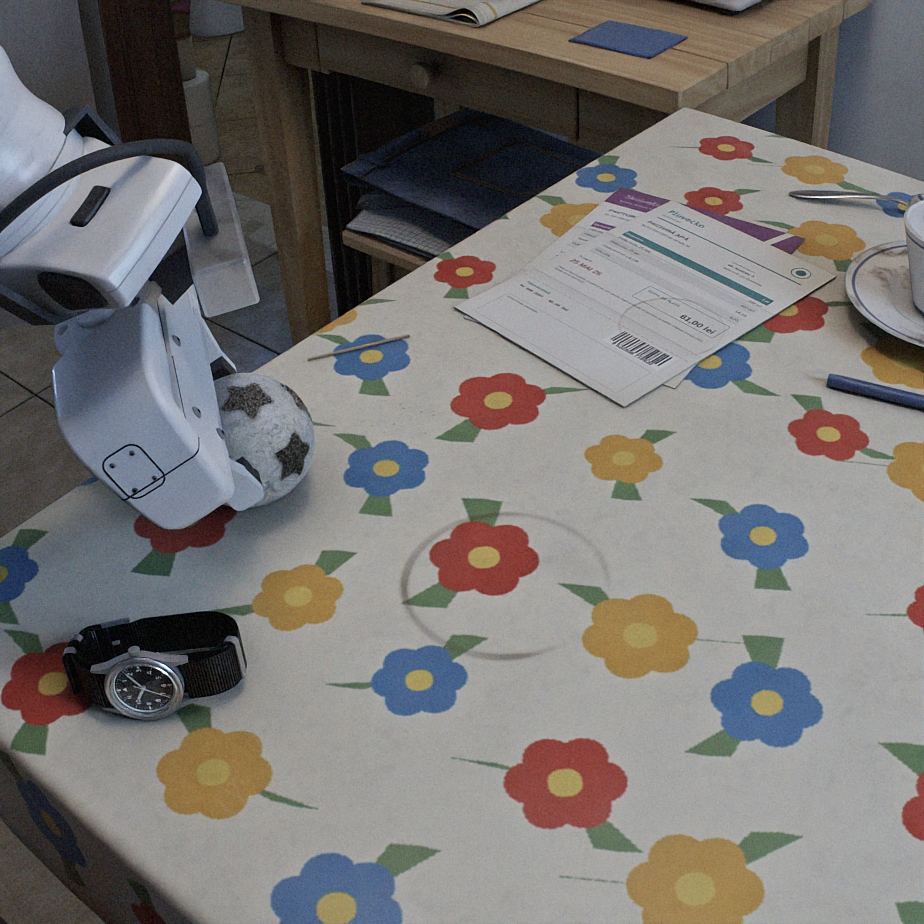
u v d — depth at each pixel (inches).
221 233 21.59
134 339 20.70
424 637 23.12
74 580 24.66
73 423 20.30
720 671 22.06
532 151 60.65
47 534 25.79
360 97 72.40
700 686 21.82
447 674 22.38
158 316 23.19
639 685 21.93
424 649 22.88
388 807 20.13
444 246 57.07
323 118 75.37
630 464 26.73
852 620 22.81
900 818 19.22
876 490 25.65
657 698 21.67
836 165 37.63
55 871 23.06
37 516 26.28
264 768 20.84
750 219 34.98
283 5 53.88
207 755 21.09
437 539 25.19
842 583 23.59
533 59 46.33
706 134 39.57
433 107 76.39
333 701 21.98
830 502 25.44
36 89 94.59
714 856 18.99
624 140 46.96
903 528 24.68
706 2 48.92
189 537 25.55
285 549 25.16
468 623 23.34
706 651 22.46
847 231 34.31
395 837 19.65
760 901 18.25
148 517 21.16
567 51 45.93
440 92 52.76
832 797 19.69
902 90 55.21
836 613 22.98
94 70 99.82
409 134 62.29
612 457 26.95
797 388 28.58
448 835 19.64
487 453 27.26
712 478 26.24
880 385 27.98
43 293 19.85
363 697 22.03
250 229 98.02
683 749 20.74
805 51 53.38
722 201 35.88
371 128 74.07
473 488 26.37
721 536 24.83
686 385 28.86
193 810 20.17
